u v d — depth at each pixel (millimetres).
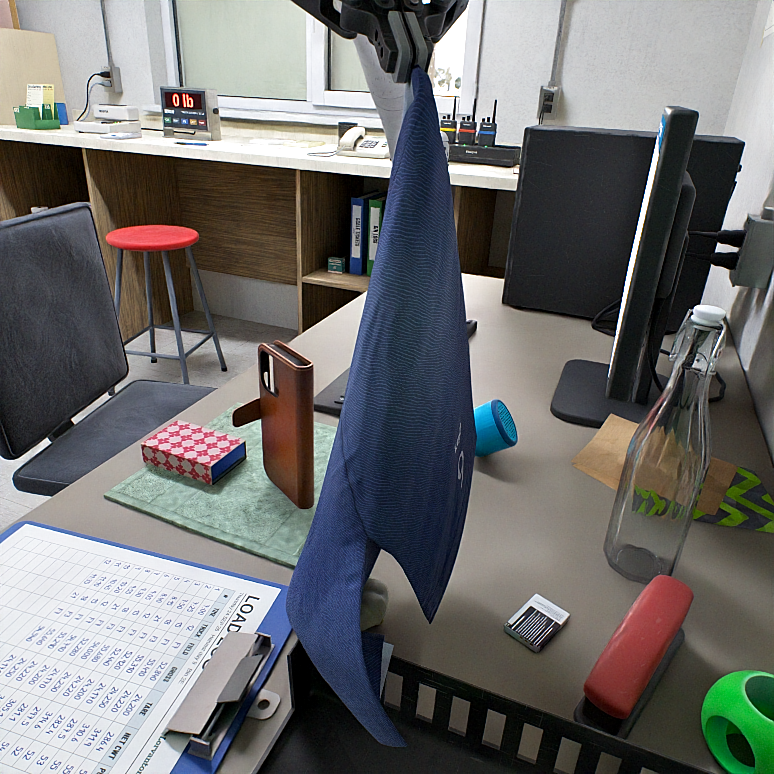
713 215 1108
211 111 2520
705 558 624
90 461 1214
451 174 1968
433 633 522
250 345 2971
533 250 1252
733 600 573
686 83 2152
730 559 624
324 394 892
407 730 437
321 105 2758
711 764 430
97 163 2591
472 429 518
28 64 2938
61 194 3172
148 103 2989
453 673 487
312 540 428
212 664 468
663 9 2095
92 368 1390
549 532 650
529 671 492
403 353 363
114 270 2797
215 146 2373
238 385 929
